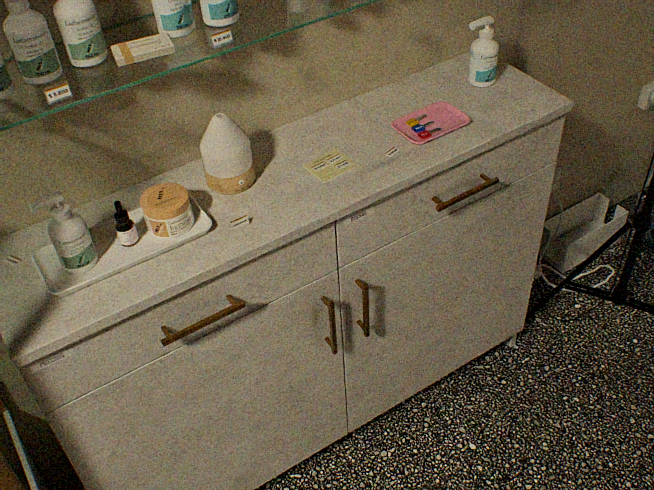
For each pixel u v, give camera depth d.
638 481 1.835
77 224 1.199
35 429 1.663
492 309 1.919
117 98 1.310
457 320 1.850
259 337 1.450
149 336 1.280
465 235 1.649
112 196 1.408
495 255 1.771
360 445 1.950
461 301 1.807
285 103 1.526
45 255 1.285
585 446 1.913
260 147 1.499
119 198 1.402
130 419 1.377
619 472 1.855
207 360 1.403
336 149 1.478
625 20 2.013
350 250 1.452
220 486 1.681
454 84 1.635
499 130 1.499
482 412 2.004
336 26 1.486
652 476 1.843
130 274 1.250
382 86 1.645
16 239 1.331
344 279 1.495
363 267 1.507
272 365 1.527
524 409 2.004
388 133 1.512
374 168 1.429
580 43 1.961
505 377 2.084
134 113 1.346
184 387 1.411
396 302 1.649
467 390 2.058
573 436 1.936
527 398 2.029
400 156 1.452
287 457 1.773
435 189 1.491
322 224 1.344
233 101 1.451
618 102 2.230
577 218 2.471
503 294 1.906
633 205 2.587
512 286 1.908
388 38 1.580
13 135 1.243
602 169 2.409
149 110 1.359
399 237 1.517
